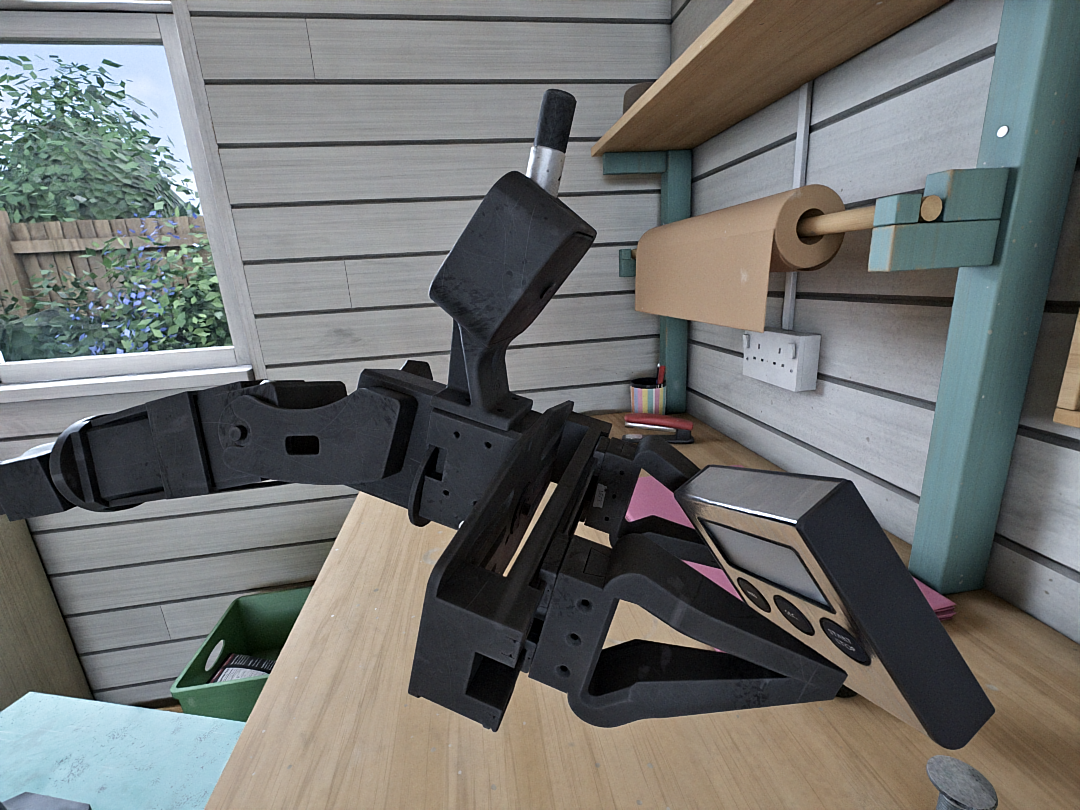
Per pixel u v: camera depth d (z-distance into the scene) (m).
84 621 1.234
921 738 0.361
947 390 0.476
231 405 0.180
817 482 0.131
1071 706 0.379
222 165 1.030
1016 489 0.480
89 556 1.194
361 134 1.056
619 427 1.119
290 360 1.152
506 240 0.134
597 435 0.224
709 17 0.941
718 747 0.363
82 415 1.110
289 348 1.145
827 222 0.505
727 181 0.934
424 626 0.113
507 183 0.131
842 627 0.131
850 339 0.671
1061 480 0.442
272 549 1.265
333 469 0.169
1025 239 0.414
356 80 1.031
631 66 1.108
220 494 1.207
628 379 1.303
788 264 0.555
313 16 0.992
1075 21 0.372
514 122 1.098
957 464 0.473
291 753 0.378
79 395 1.072
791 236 0.541
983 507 0.485
